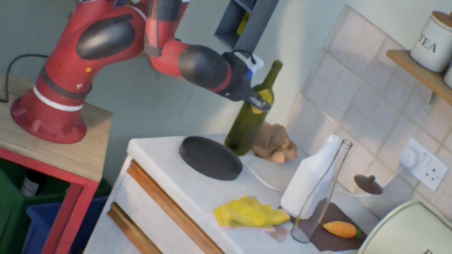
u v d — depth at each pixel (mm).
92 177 2653
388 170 2989
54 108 2693
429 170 2887
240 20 3347
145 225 2806
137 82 3694
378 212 3018
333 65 3107
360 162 3054
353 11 3051
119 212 2867
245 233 2637
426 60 2731
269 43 3279
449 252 2621
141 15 2640
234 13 3306
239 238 2604
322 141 3145
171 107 3583
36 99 2705
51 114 2699
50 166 2639
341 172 3101
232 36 3349
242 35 3236
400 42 2954
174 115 3575
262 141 3045
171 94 3581
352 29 3056
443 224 2710
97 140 2807
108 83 3798
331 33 3107
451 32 2689
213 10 3435
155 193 2780
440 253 2620
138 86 3691
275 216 2764
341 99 3092
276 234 2695
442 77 2735
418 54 2742
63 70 2632
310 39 3170
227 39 3308
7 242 3573
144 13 2657
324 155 2746
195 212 2654
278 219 2742
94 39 2575
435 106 2877
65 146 2711
